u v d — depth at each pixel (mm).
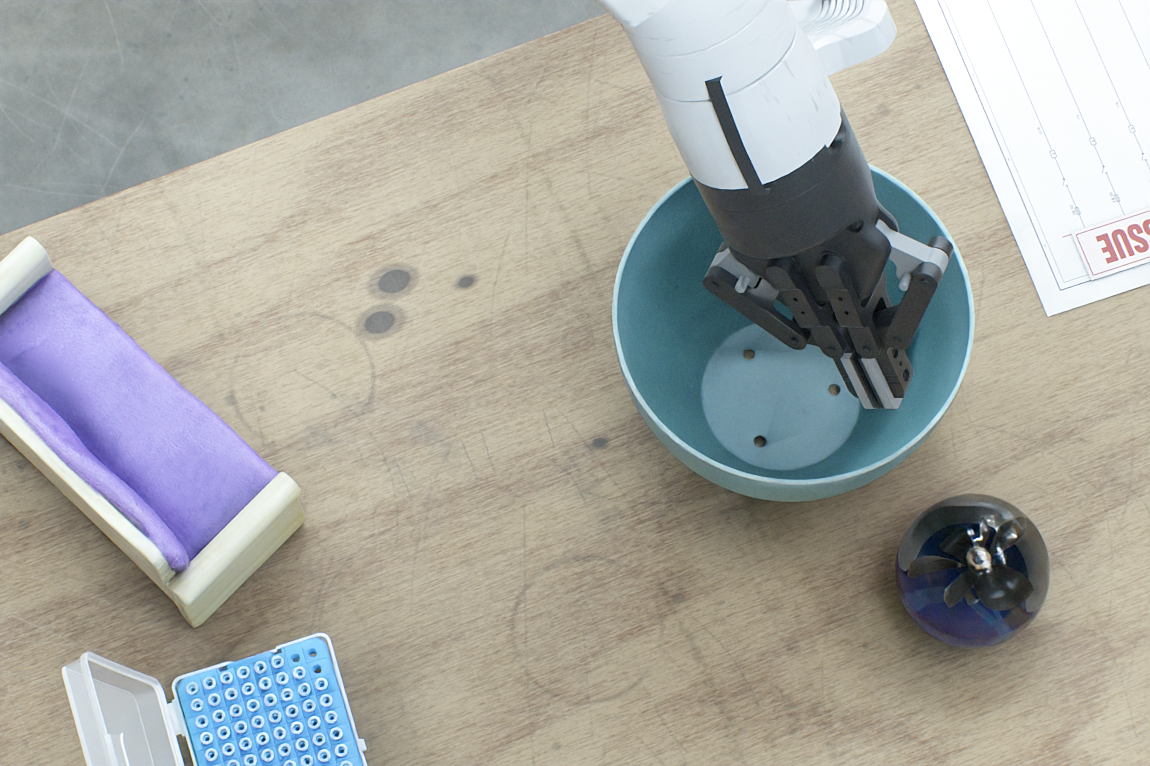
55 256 1686
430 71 2614
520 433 1643
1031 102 1704
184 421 1598
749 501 1626
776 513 1623
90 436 1593
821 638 1598
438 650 1601
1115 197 1683
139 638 1607
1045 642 1594
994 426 1638
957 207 1684
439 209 1691
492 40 2623
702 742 1580
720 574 1612
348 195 1695
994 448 1633
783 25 1330
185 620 1610
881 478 1629
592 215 1687
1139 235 1673
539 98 1713
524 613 1607
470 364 1658
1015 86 1708
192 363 1662
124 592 1616
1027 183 1687
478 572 1616
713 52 1314
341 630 1606
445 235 1685
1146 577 1606
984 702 1584
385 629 1606
